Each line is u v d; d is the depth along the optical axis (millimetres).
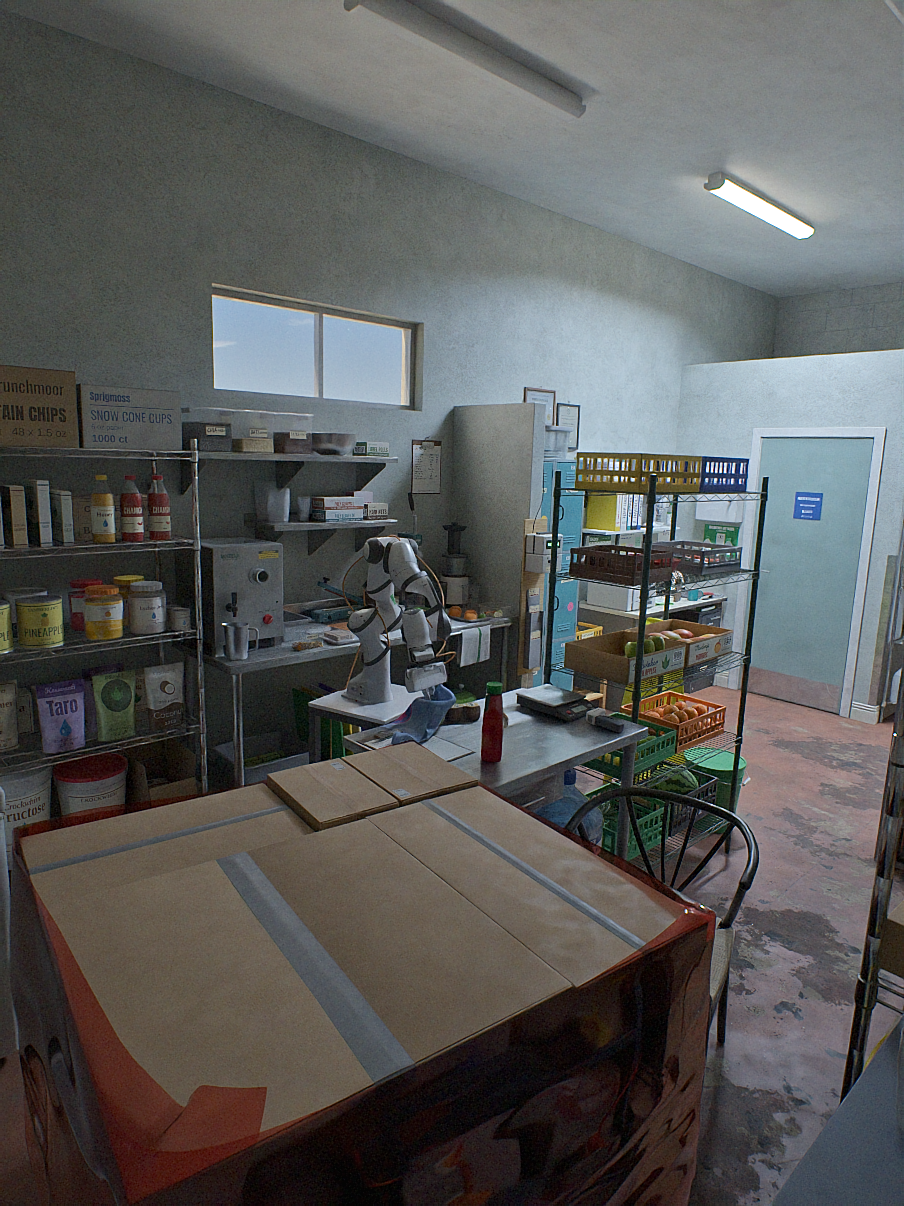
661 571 2892
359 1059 936
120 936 1161
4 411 2628
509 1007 1036
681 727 3193
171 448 3062
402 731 2556
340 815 1571
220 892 1287
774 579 5852
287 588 4013
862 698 5463
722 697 5953
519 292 4842
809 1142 2011
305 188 3731
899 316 6464
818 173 4145
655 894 1328
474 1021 1008
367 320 4190
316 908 1251
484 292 4639
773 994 2588
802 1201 785
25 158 2913
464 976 1096
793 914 3062
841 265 5989
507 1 2677
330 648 3510
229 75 3263
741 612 6063
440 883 1339
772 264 6038
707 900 3148
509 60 3057
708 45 2915
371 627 3049
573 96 3338
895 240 5288
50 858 1402
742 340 6849
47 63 2911
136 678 3375
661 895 1325
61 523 2809
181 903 1252
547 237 4939
